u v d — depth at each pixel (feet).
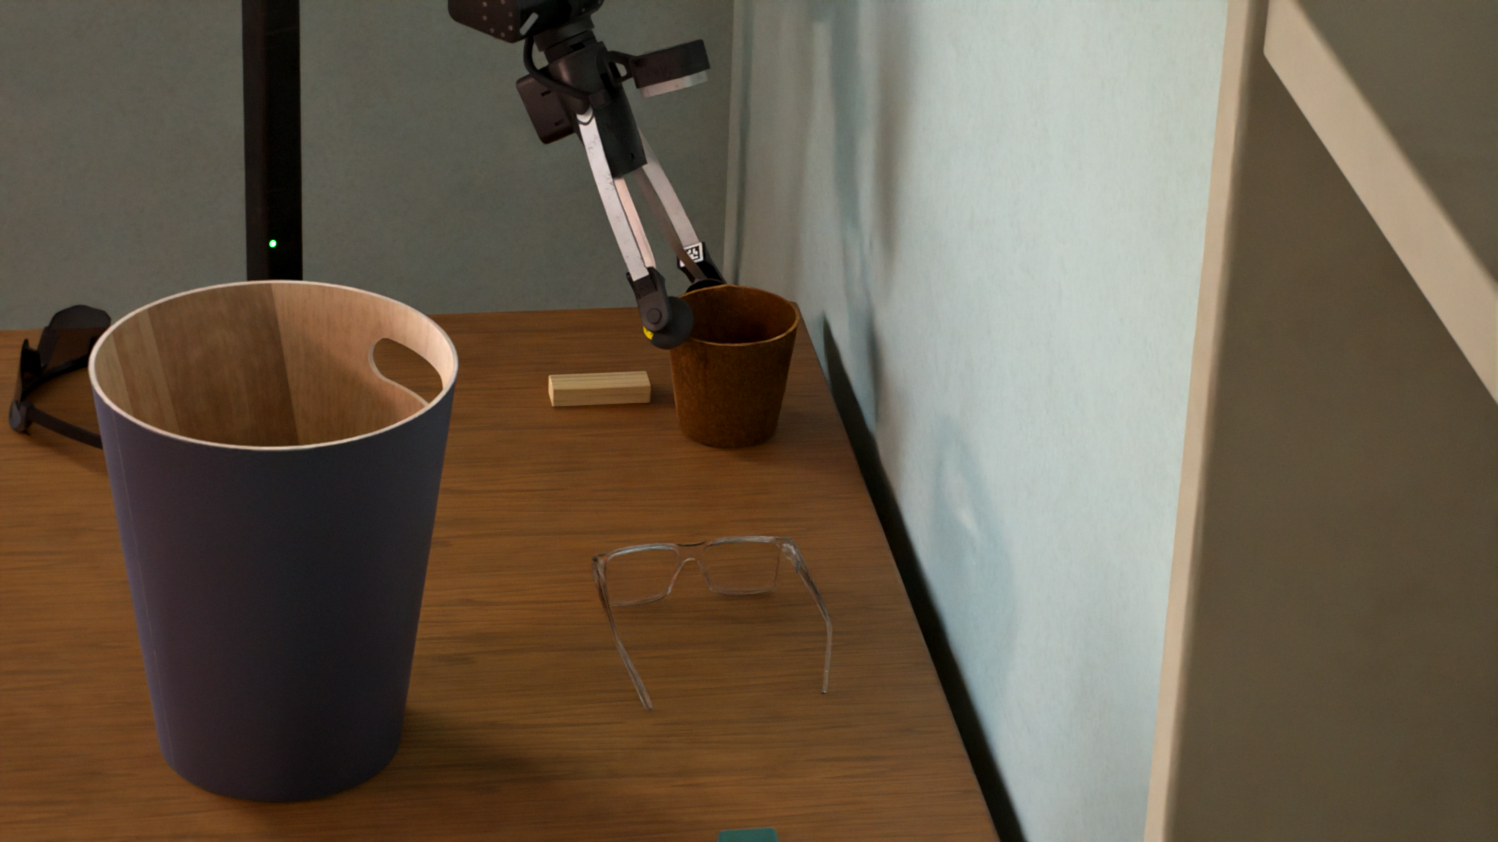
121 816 8.808
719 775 9.035
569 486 10.129
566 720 9.205
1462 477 3.482
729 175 12.548
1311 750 3.589
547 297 12.690
